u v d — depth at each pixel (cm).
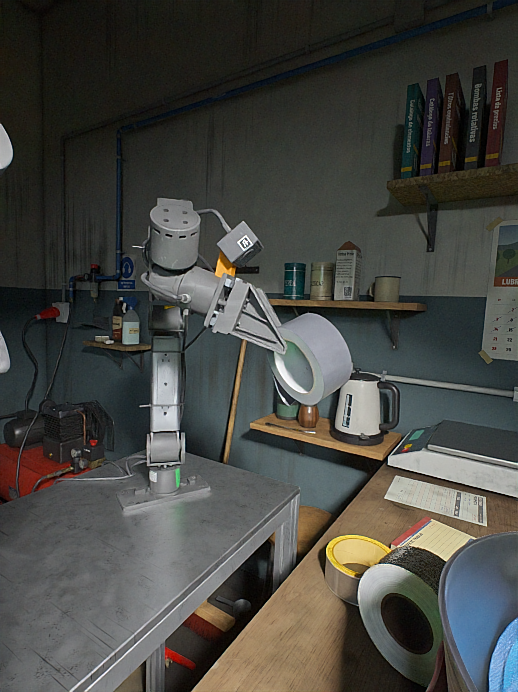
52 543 65.0
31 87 245.2
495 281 120.7
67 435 207.2
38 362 264.3
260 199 165.6
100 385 236.2
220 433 186.2
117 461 99.4
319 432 136.9
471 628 34.2
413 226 132.9
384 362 141.2
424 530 75.6
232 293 46.5
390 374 140.3
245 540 69.6
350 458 150.8
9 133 237.1
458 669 23.0
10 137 237.7
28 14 240.0
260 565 178.1
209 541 67.4
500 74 99.6
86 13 220.9
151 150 199.5
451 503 89.2
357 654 49.0
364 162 140.6
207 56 176.1
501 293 120.0
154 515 74.9
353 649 49.7
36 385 264.6
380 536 75.0
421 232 131.6
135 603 52.8
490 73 118.1
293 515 87.5
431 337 132.0
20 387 255.9
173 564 61.0
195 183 184.8
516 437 110.0
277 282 163.7
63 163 240.9
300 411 142.3
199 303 50.6
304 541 126.9
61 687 41.0
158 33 191.7
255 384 173.2
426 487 96.9
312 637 51.3
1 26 228.5
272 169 161.5
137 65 201.1
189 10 180.1
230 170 173.2
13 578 56.6
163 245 46.0
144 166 203.1
